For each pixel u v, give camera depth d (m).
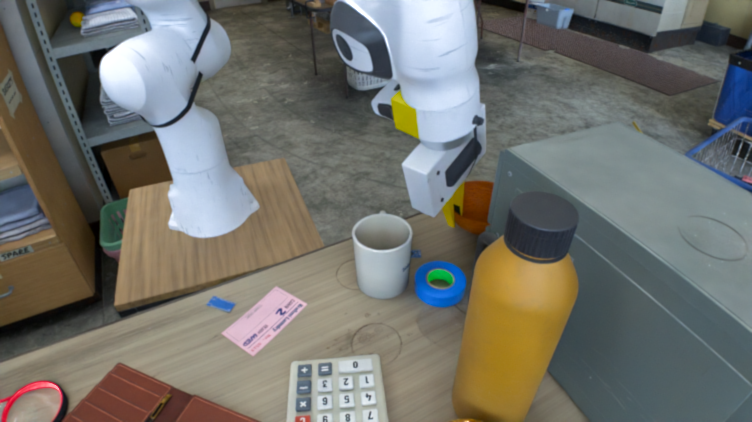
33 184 1.370
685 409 0.311
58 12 2.210
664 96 3.604
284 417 0.447
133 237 0.838
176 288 0.725
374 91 3.704
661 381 0.330
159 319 0.556
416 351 0.513
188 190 0.785
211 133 0.751
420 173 0.499
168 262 0.778
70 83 2.100
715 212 0.357
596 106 3.396
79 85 2.344
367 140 2.955
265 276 0.620
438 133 0.472
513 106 3.394
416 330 0.538
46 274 1.534
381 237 0.606
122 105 0.622
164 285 0.730
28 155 1.384
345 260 0.645
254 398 0.465
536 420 0.438
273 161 1.075
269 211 0.902
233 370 0.494
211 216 0.819
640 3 4.625
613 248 0.351
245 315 0.561
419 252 0.654
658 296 0.318
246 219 0.881
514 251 0.306
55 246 1.505
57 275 1.559
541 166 0.423
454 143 0.500
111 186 2.351
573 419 0.436
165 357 0.508
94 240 1.974
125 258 0.787
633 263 0.335
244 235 0.839
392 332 0.536
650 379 0.341
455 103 0.441
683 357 0.305
